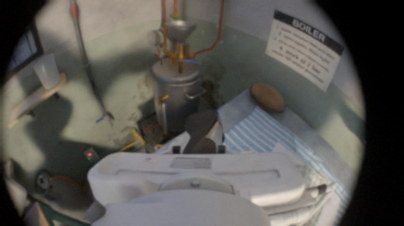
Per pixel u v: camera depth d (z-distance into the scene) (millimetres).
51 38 447
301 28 406
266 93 576
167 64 774
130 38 776
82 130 915
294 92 616
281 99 556
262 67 700
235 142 507
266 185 98
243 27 644
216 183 98
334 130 484
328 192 91
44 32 396
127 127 1213
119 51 786
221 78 976
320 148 477
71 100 742
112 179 101
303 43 442
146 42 866
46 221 281
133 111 1159
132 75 959
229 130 541
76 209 805
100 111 945
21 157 590
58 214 404
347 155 434
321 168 414
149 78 1072
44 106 616
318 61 425
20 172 607
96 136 1034
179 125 935
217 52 880
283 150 481
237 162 138
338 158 432
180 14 868
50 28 409
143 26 775
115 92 946
